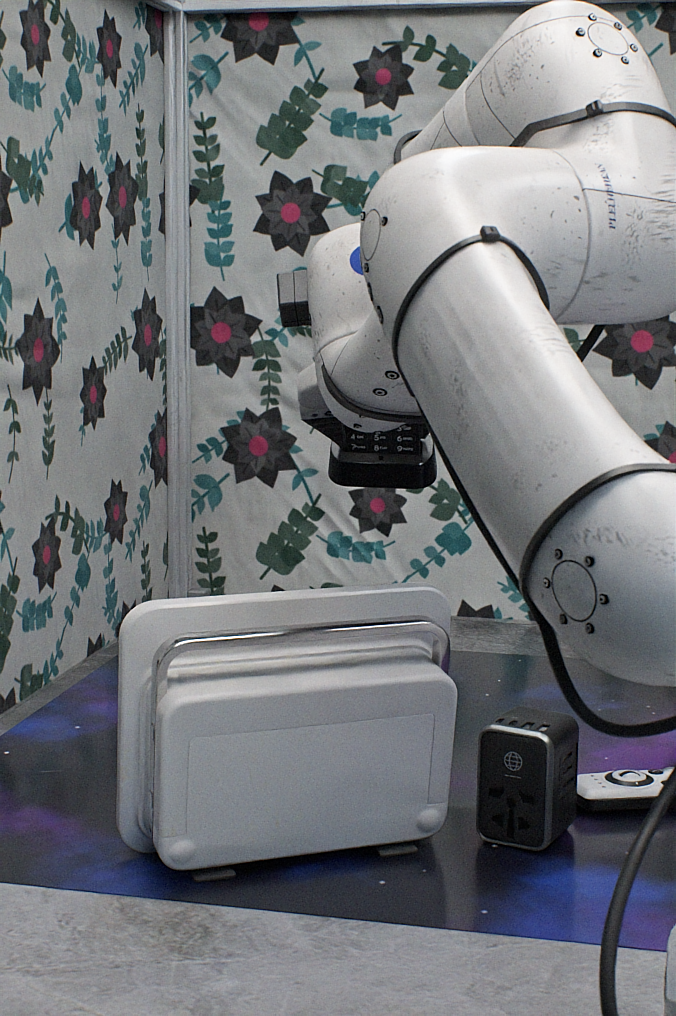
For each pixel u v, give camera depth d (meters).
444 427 0.618
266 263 1.538
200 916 0.852
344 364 0.881
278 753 0.893
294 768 0.899
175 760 0.871
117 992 0.763
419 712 0.917
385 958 0.803
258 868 0.918
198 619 0.901
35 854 0.936
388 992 0.766
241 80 1.514
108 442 1.411
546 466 0.562
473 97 0.757
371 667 0.920
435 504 1.540
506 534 0.584
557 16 0.727
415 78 1.477
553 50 0.718
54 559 1.300
